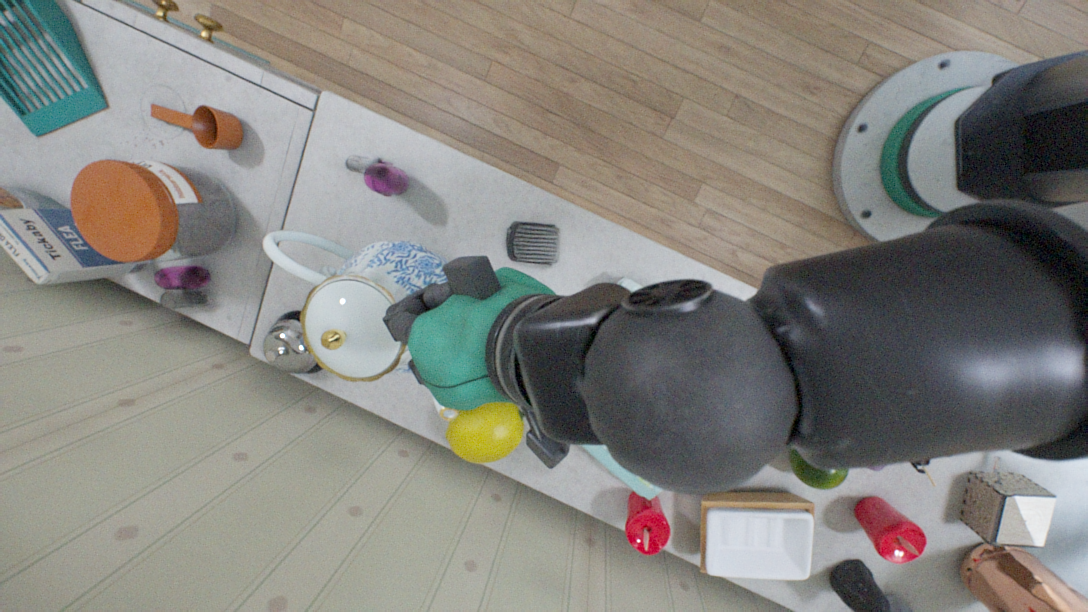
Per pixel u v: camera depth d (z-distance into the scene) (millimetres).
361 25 1222
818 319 126
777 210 1206
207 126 519
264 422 503
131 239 469
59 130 557
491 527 503
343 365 387
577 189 1253
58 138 560
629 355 136
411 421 569
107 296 589
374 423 582
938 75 1055
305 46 1257
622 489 557
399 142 493
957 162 1003
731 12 1115
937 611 544
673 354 129
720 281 486
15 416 387
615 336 144
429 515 481
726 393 124
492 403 503
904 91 1070
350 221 519
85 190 463
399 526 452
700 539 560
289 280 545
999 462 483
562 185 1255
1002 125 969
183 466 411
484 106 1232
